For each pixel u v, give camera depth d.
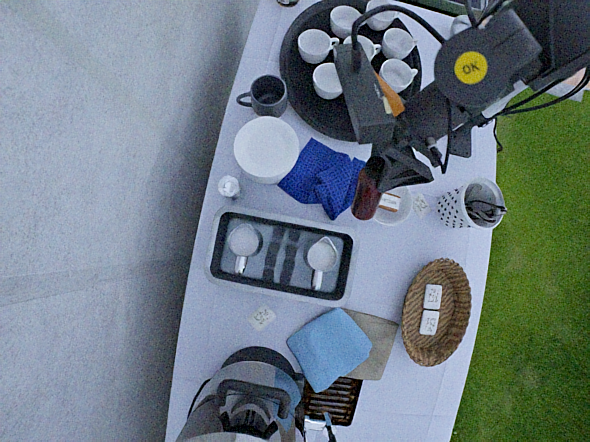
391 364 0.622
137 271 0.619
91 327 0.451
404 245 0.649
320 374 0.589
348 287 0.575
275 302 0.634
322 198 0.626
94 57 0.337
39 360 0.330
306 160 0.642
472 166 0.671
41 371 0.334
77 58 0.310
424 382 0.617
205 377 0.614
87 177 0.397
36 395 0.330
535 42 0.143
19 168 0.270
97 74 0.355
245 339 0.625
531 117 1.501
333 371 0.591
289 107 0.679
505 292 1.391
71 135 0.343
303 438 0.352
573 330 1.371
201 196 0.999
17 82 0.247
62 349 0.375
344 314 0.607
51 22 0.262
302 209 0.655
